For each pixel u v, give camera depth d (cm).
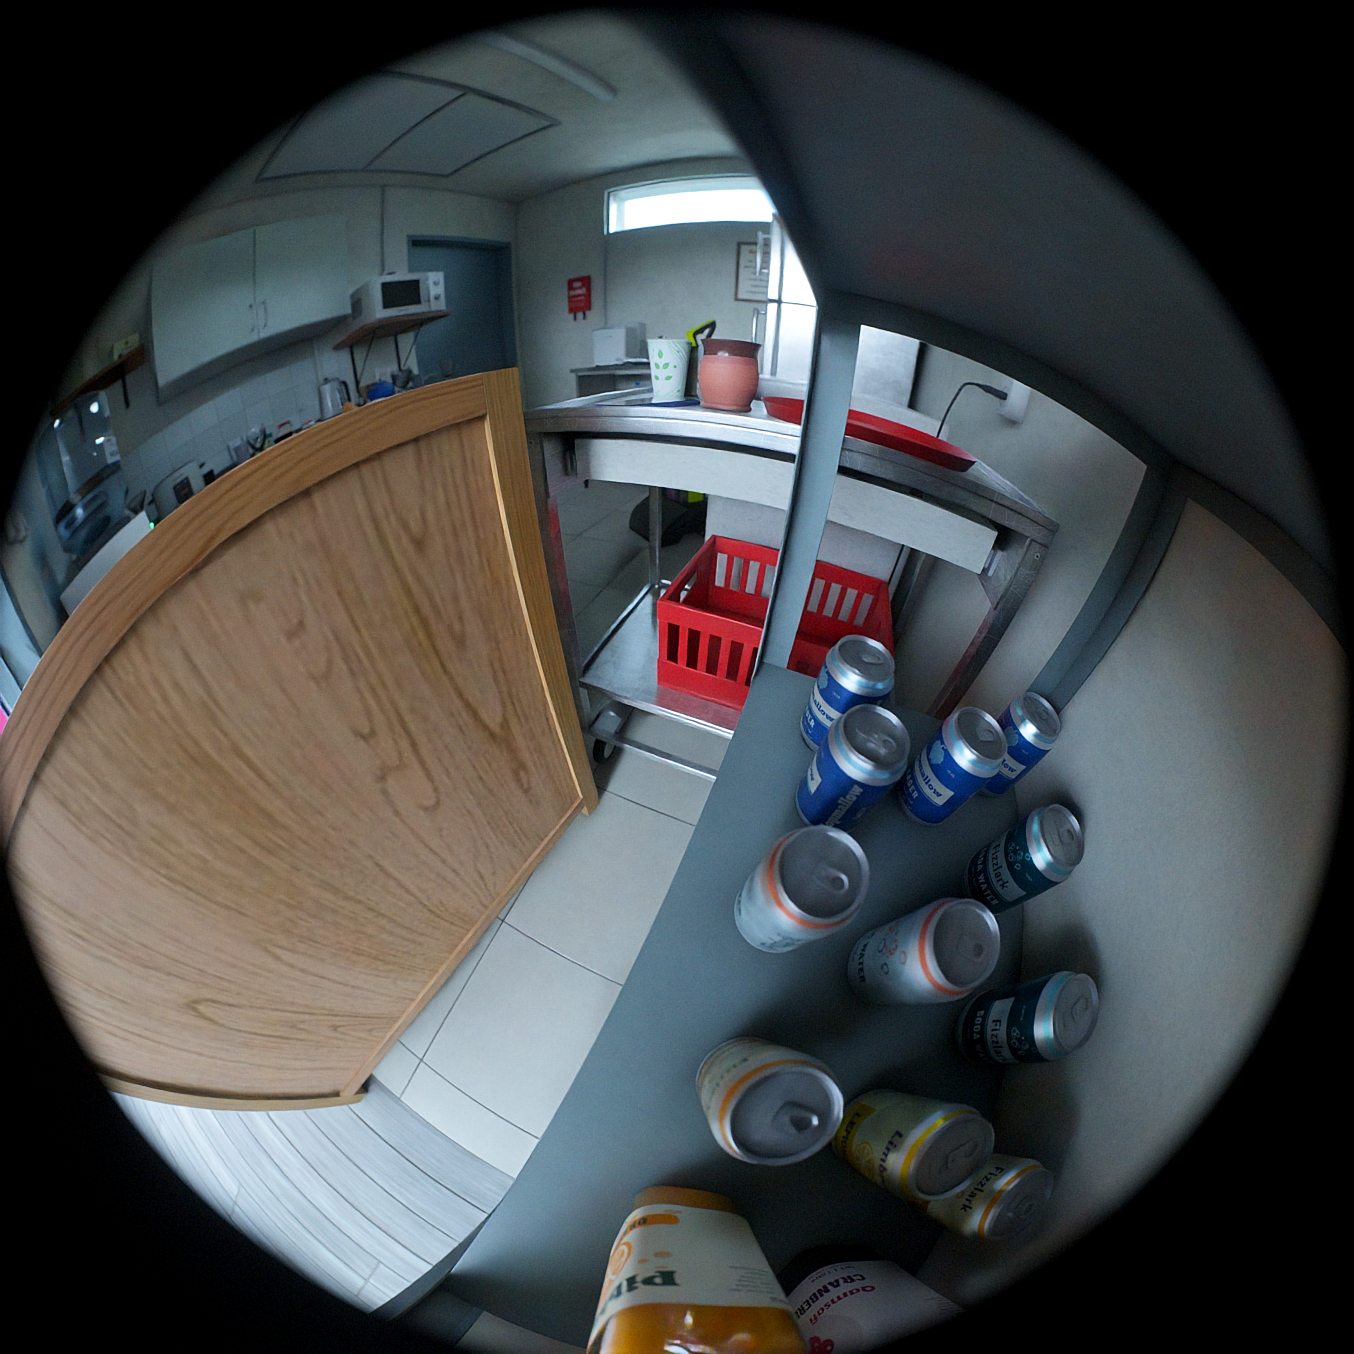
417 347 146.6
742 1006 22.0
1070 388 12.5
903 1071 16.5
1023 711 26.7
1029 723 25.9
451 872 51.0
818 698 33.5
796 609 39.8
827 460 28.1
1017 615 41.6
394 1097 37.3
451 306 153.4
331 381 94.8
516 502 37.5
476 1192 25.2
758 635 60.0
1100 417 12.2
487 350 203.4
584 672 80.2
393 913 41.0
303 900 26.8
